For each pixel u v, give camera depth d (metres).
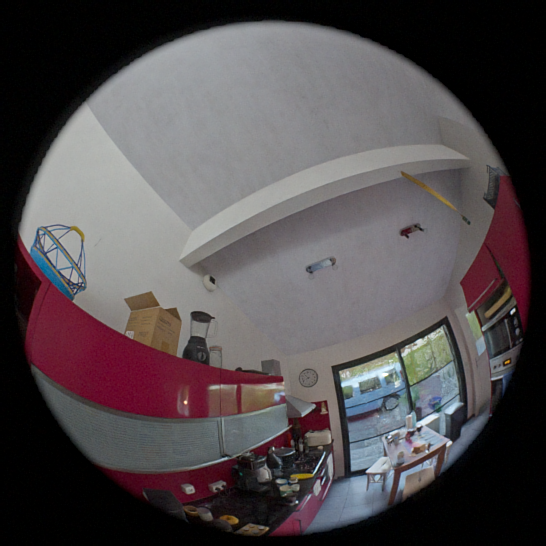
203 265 1.459
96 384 0.184
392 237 1.186
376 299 1.683
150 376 0.394
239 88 0.517
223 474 0.495
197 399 0.524
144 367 0.390
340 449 1.227
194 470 0.381
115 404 0.207
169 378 0.464
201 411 0.503
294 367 2.410
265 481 0.539
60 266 0.261
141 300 0.590
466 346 0.957
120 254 0.684
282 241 1.291
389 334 1.963
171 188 1.075
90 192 0.430
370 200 1.014
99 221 0.534
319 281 1.536
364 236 1.213
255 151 0.959
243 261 1.422
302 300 1.705
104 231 0.575
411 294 1.629
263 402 0.930
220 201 1.266
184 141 0.786
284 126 0.807
